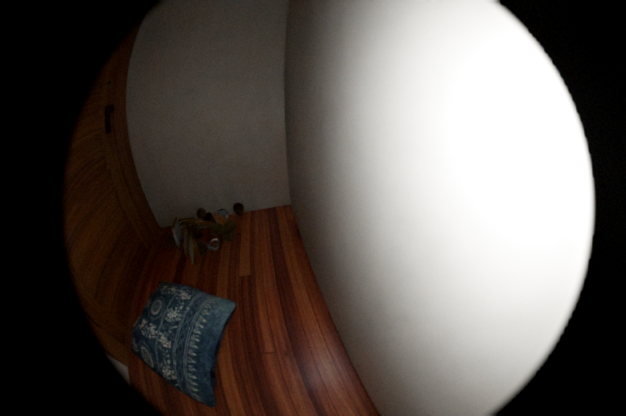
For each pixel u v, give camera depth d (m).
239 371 0.298
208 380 0.205
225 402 0.170
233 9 0.309
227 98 0.647
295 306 0.550
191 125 0.634
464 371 0.052
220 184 0.886
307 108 0.365
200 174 0.800
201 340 0.291
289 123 0.681
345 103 0.191
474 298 0.068
